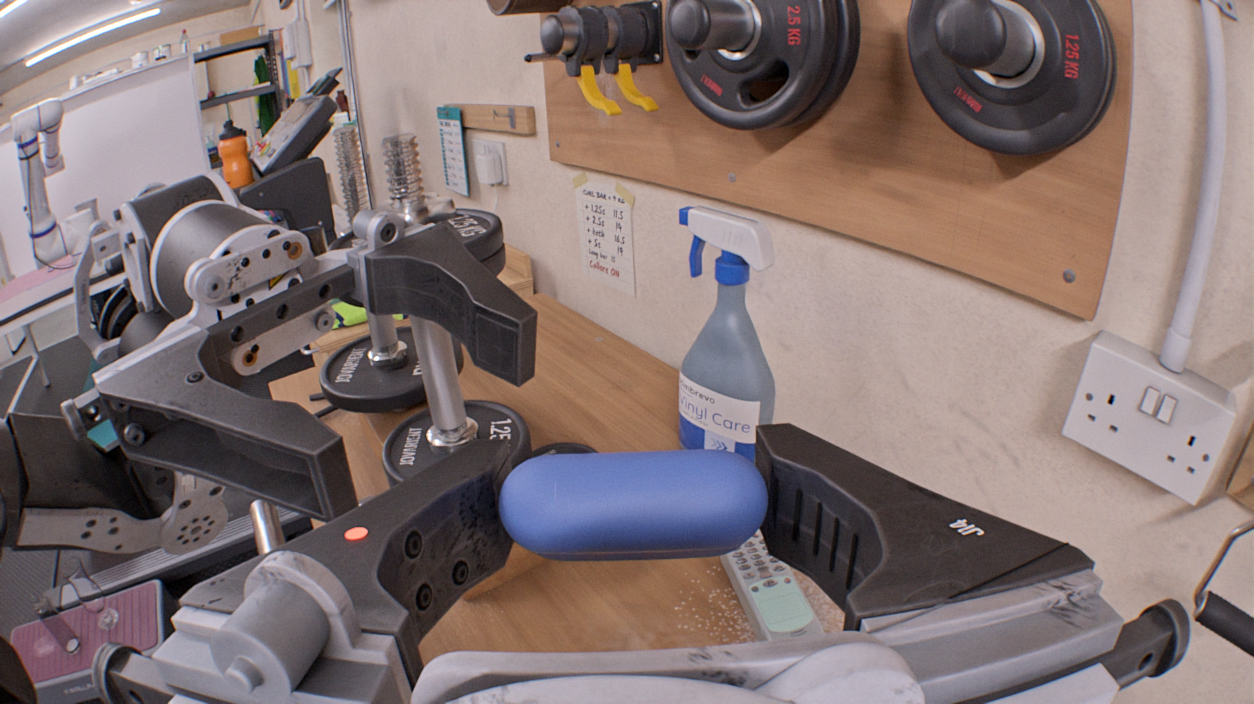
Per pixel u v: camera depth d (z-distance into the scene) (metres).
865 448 0.645
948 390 0.532
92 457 0.274
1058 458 0.443
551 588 0.500
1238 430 0.277
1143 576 0.375
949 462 0.552
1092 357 0.363
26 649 0.916
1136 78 0.285
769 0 0.448
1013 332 0.455
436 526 0.116
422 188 0.395
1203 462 0.287
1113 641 0.057
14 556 1.436
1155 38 0.255
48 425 0.242
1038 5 0.276
